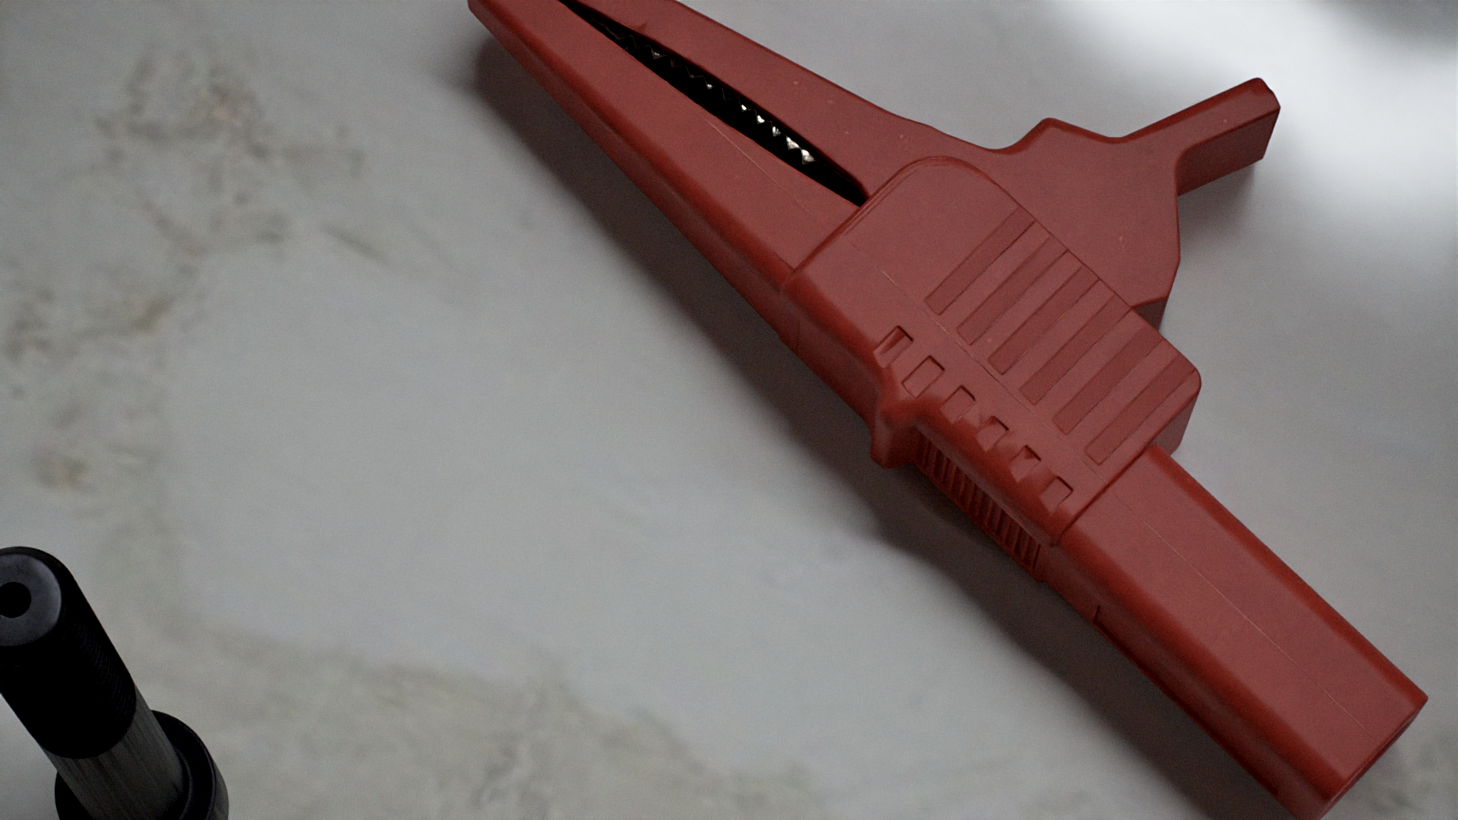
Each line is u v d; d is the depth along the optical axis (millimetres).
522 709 327
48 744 285
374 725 327
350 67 342
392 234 338
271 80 341
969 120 340
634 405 334
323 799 325
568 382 334
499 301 336
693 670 328
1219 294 336
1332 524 331
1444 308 336
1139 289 323
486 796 325
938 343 320
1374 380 334
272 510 332
